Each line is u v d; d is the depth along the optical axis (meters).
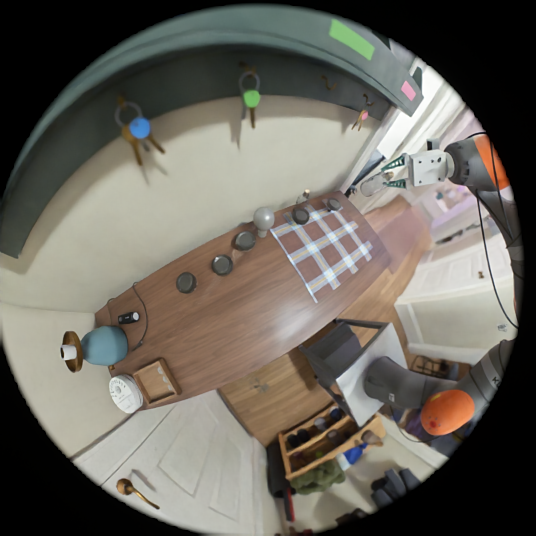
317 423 0.704
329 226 0.410
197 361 0.283
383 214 1.528
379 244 0.406
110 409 0.177
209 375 0.274
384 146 0.538
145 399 0.216
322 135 0.223
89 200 0.108
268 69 0.072
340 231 0.407
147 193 0.176
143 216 0.209
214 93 0.088
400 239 1.406
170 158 0.150
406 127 0.318
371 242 0.406
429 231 1.584
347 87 0.100
